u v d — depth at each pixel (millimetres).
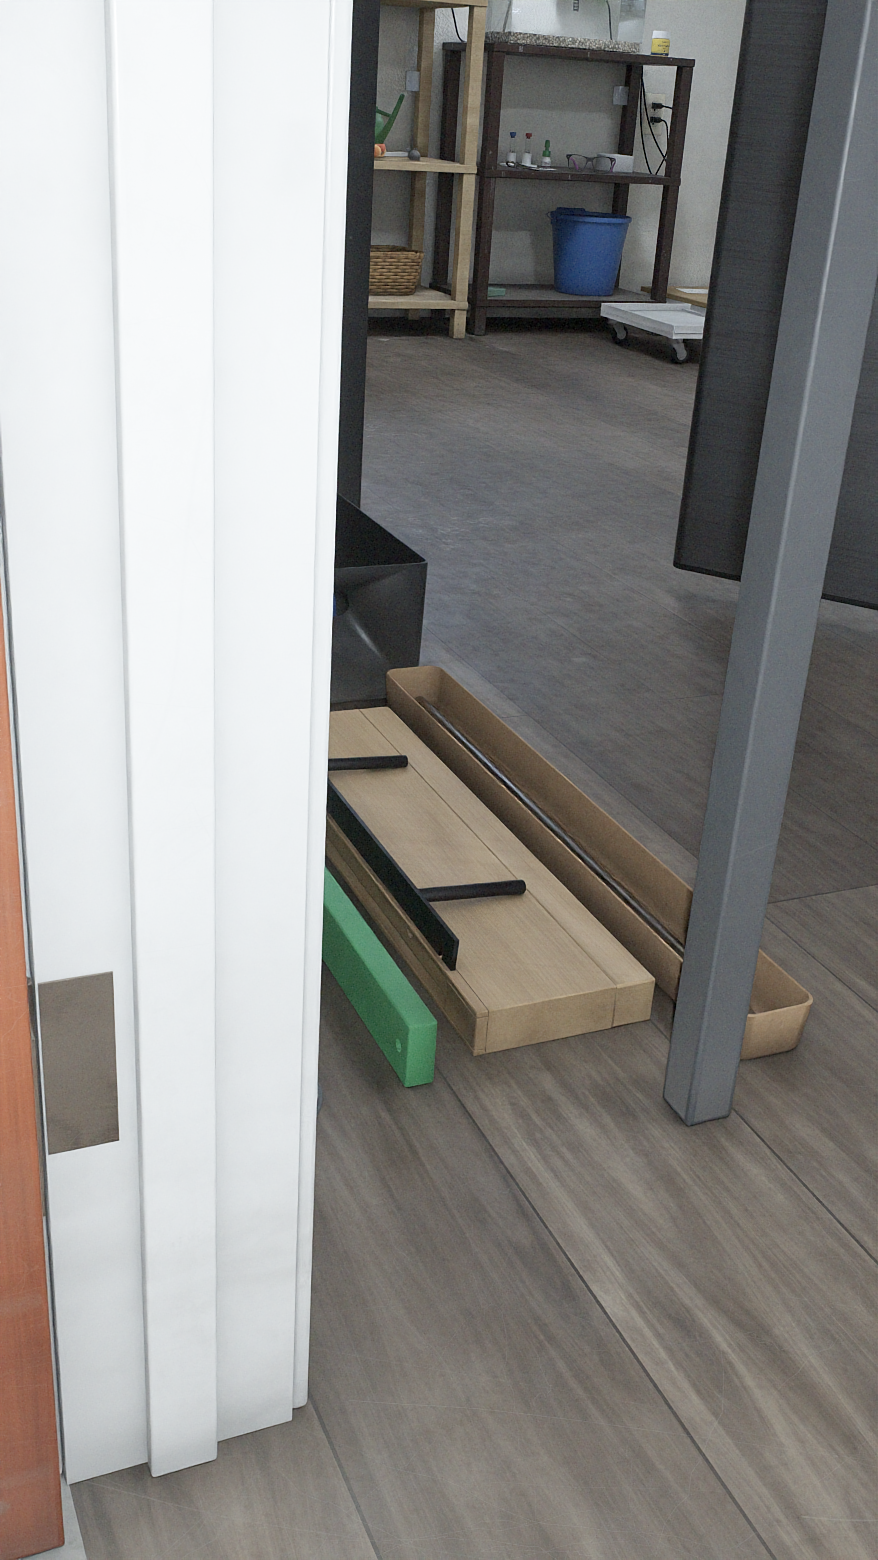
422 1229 923
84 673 569
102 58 485
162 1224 682
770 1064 1105
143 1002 628
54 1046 631
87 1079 645
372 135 1959
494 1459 771
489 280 4561
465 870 1268
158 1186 672
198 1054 650
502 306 4240
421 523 2400
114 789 594
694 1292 888
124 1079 654
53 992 620
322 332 557
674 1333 858
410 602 1666
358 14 1890
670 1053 1039
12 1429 651
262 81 507
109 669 573
